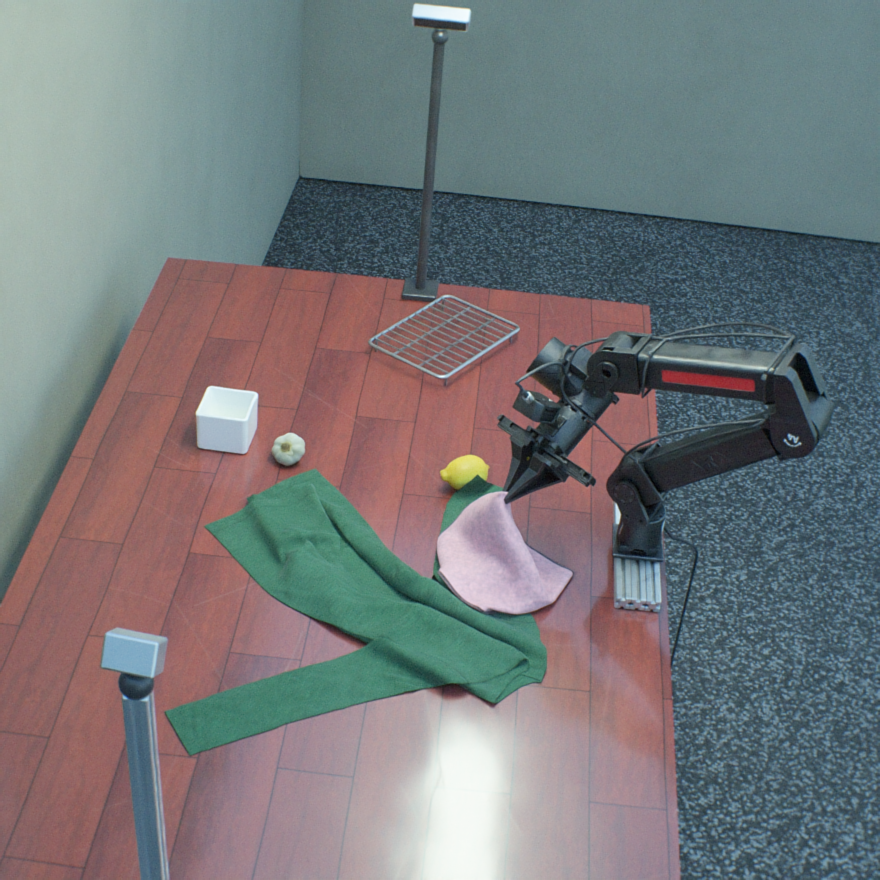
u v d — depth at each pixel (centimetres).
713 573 326.2
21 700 175.7
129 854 158.3
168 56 284.4
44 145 217.4
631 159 454.9
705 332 410.8
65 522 203.7
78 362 250.3
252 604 192.9
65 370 243.2
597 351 188.6
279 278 262.4
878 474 361.1
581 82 441.8
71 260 238.9
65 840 159.1
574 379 193.6
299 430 225.3
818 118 440.0
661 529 201.5
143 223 282.6
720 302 425.2
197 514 207.2
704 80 437.1
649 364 186.0
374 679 183.0
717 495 349.7
